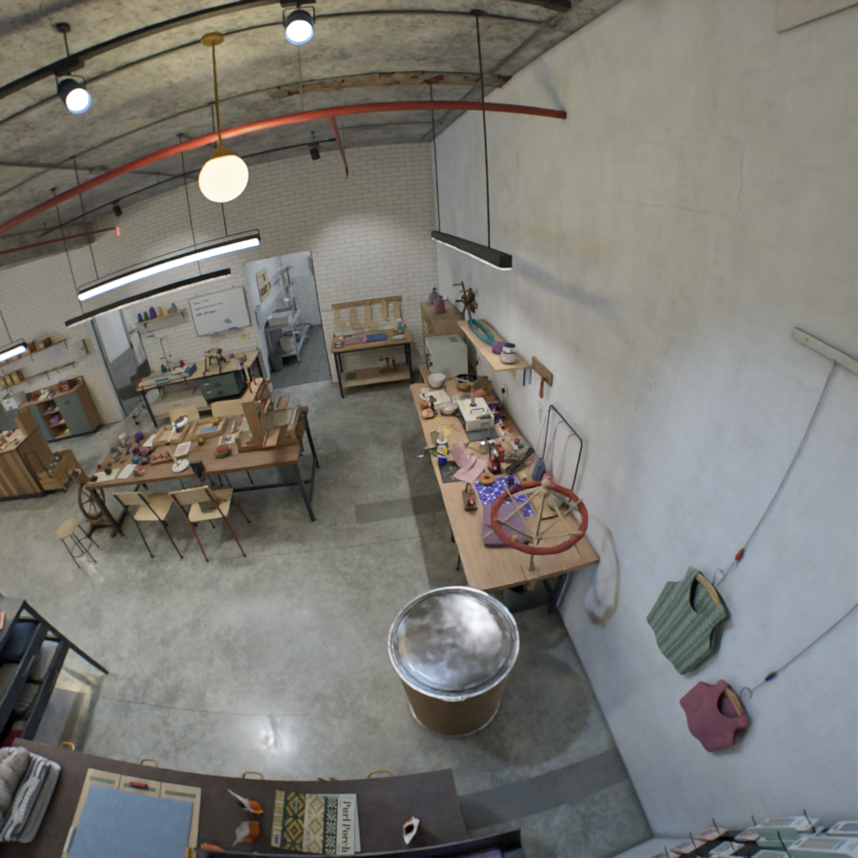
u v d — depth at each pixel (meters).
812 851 0.277
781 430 0.728
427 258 5.071
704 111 0.665
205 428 3.434
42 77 0.510
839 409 0.537
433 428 3.016
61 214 2.485
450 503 2.308
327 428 4.722
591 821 1.185
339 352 5.011
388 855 0.388
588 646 1.995
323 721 1.846
